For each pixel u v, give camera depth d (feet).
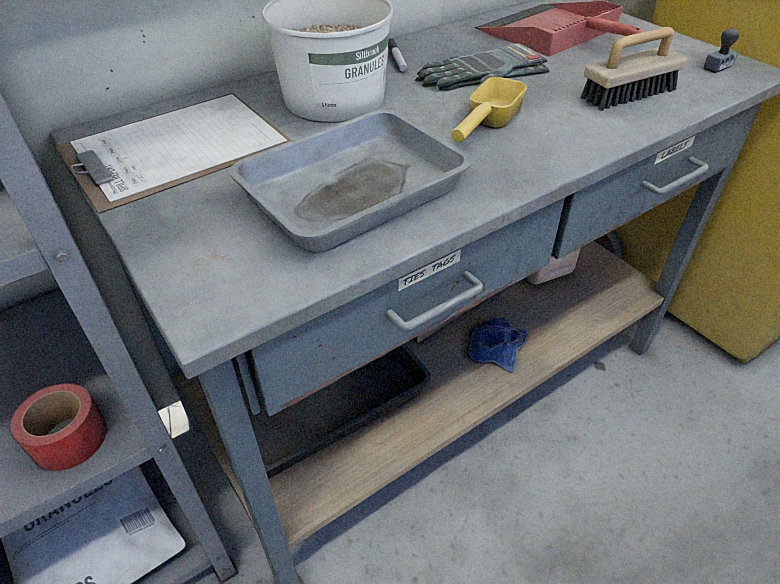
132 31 3.239
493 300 5.158
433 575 4.243
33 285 3.745
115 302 4.173
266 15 3.190
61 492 2.796
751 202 4.735
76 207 3.618
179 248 2.540
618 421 5.177
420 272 2.672
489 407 4.348
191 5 3.339
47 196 1.961
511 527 4.495
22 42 2.973
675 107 3.464
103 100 3.355
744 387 5.439
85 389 3.229
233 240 2.579
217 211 2.733
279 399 2.602
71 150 3.112
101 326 2.378
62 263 2.127
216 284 2.375
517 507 4.610
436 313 2.698
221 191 2.851
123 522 3.817
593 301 5.145
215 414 2.532
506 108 3.173
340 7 3.485
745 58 3.969
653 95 3.577
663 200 3.788
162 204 2.774
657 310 5.295
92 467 2.888
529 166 3.005
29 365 3.351
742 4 4.137
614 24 3.922
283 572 3.794
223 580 4.210
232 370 2.400
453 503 4.635
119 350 2.500
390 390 4.446
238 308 2.277
